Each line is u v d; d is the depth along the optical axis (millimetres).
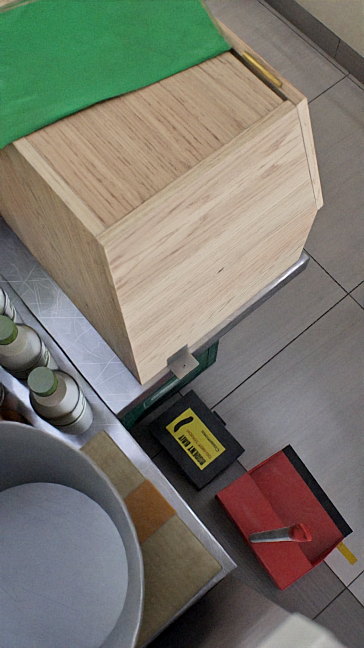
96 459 696
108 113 562
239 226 705
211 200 594
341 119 2145
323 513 1703
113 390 957
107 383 961
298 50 2248
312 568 1660
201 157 545
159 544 665
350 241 1987
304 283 1939
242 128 555
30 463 608
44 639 629
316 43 2249
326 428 1786
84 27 594
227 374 1844
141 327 742
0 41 589
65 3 604
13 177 672
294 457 1757
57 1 606
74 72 575
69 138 553
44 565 653
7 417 844
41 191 587
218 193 593
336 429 1785
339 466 1750
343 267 1957
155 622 639
